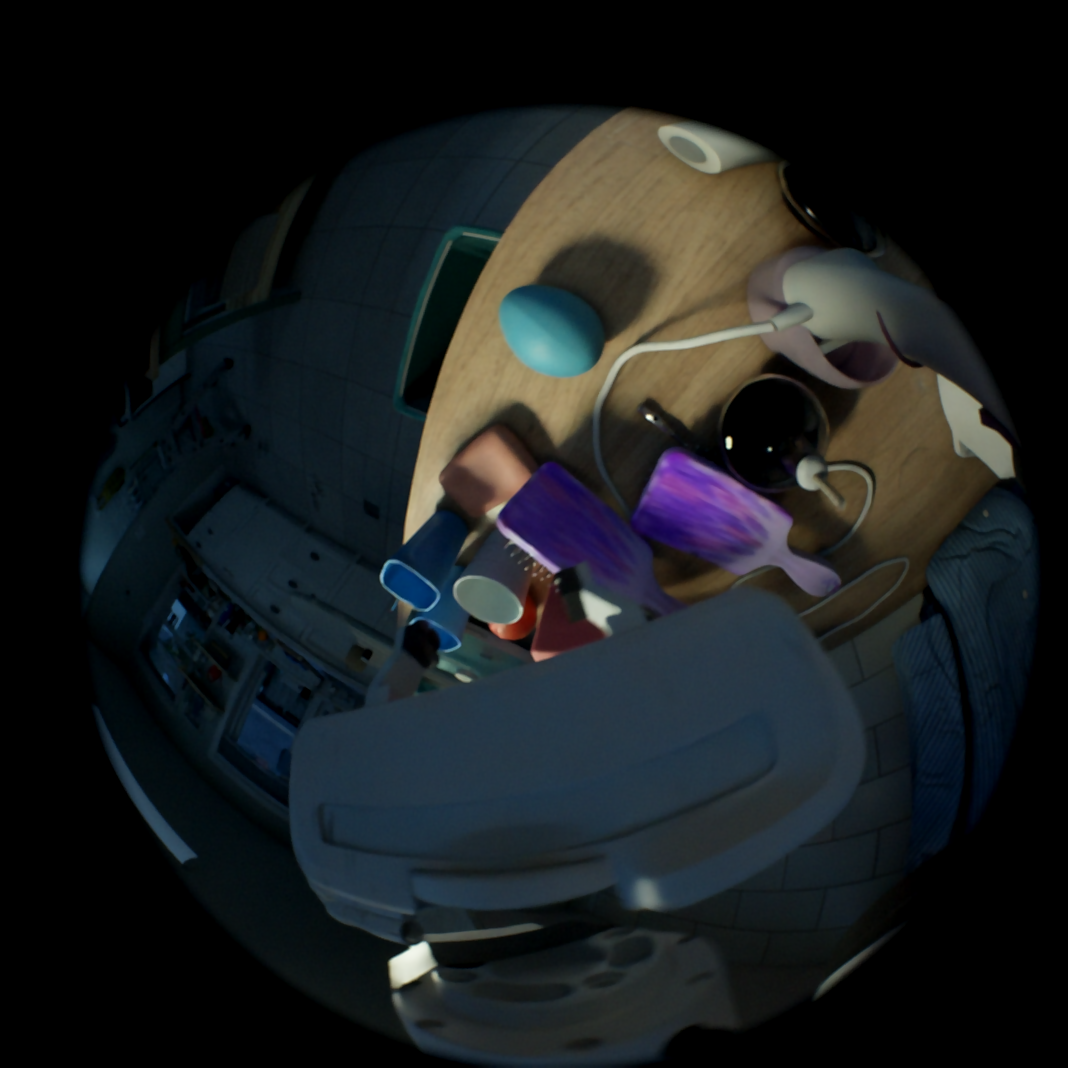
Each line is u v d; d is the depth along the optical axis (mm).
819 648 59
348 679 1504
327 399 1046
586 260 117
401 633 124
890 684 223
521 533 214
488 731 73
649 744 61
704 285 112
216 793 733
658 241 94
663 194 58
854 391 119
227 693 1245
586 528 239
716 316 128
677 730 62
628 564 249
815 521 221
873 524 192
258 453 1344
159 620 905
